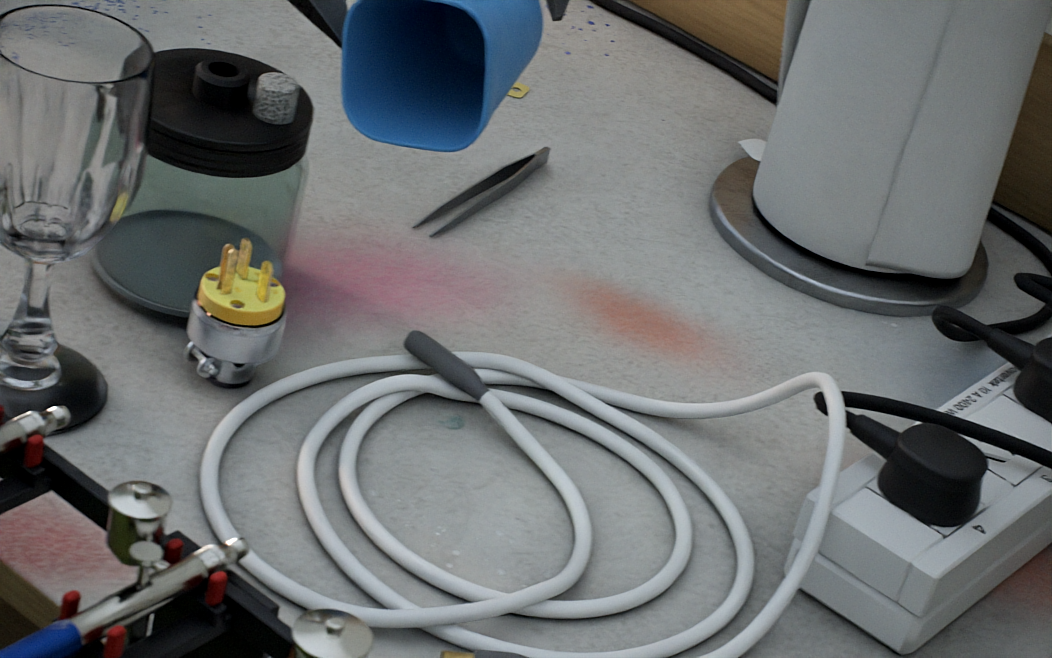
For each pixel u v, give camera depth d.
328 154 1.259
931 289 1.265
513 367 1.110
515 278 1.198
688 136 1.367
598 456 1.088
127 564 0.834
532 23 1.075
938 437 1.029
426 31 1.096
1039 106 1.345
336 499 1.019
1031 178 1.361
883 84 1.208
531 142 1.319
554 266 1.216
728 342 1.193
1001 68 1.201
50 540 0.956
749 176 1.323
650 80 1.415
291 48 1.348
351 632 0.788
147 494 0.824
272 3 1.388
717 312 1.215
